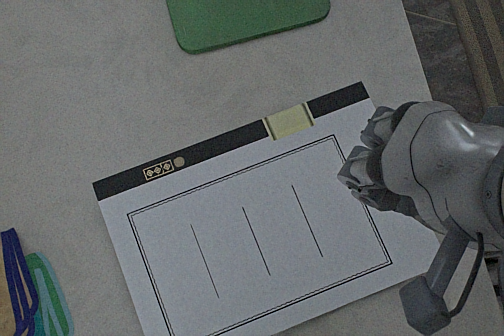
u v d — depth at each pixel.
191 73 0.679
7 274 0.604
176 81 0.677
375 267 0.622
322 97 0.665
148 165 0.646
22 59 0.683
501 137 0.332
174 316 0.611
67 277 0.627
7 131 0.663
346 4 0.699
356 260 0.624
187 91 0.674
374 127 0.402
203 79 0.678
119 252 0.625
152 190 0.639
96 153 0.658
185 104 0.671
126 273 0.620
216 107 0.670
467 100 1.640
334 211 0.635
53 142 0.661
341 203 0.637
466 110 1.633
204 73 0.679
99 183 0.642
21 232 0.638
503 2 1.702
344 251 0.626
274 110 0.669
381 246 0.627
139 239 0.628
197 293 0.616
